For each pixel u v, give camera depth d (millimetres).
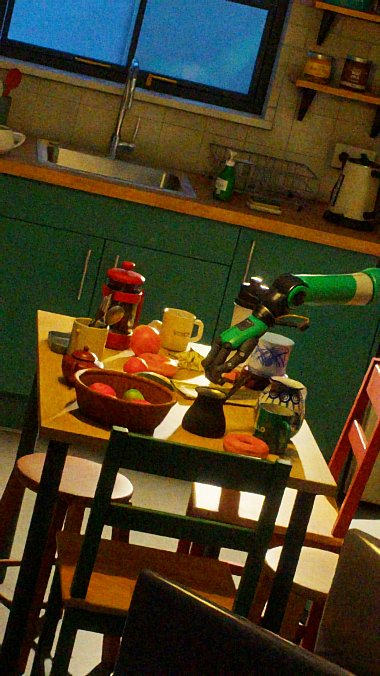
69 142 6593
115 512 3790
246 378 4225
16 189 6041
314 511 4774
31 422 4902
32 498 5730
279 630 4146
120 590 3941
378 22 6583
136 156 6626
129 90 6302
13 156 6081
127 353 4685
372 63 6619
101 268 6132
